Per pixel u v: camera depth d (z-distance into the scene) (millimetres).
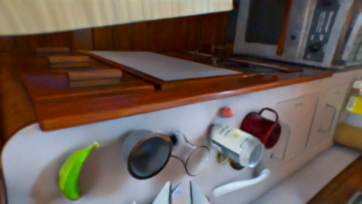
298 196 861
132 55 1022
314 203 852
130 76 554
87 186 369
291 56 989
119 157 392
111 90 428
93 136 350
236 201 731
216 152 564
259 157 485
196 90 457
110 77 454
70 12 268
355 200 812
